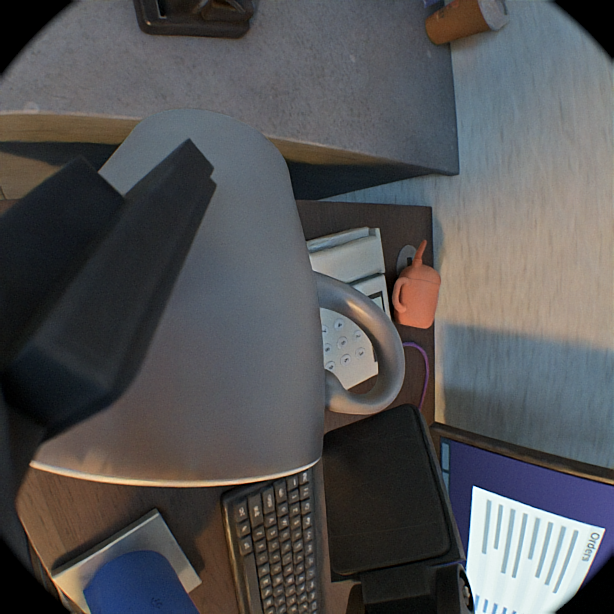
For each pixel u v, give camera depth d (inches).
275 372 2.42
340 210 19.26
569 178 18.42
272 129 13.20
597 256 18.05
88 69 8.81
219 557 15.76
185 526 14.50
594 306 18.59
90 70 8.85
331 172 22.59
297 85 13.78
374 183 27.90
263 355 2.37
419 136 19.84
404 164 19.59
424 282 21.21
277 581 17.26
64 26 8.06
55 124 10.09
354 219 20.07
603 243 17.68
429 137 20.57
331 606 21.93
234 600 16.49
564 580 14.98
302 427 2.59
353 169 22.16
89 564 11.31
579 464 14.36
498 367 23.85
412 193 26.81
